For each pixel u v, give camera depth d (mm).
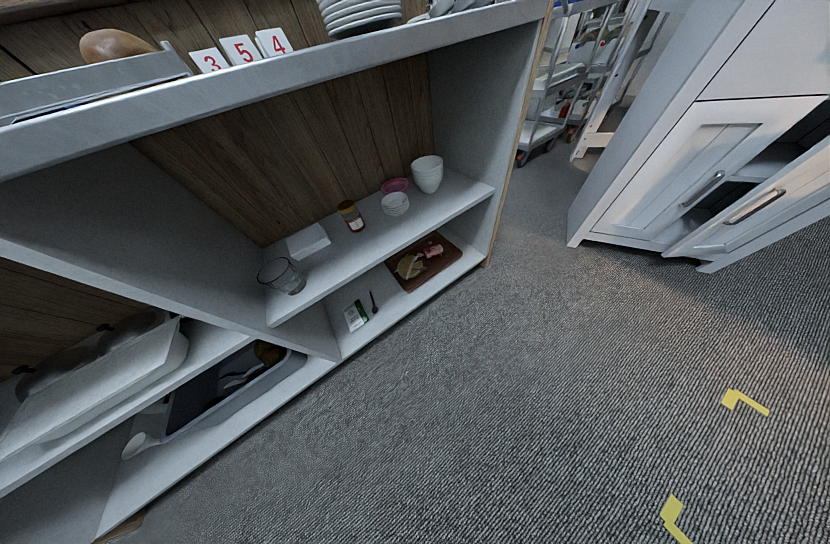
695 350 665
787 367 599
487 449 597
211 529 582
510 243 1118
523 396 665
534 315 834
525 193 1400
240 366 784
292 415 744
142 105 173
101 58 243
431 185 642
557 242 1066
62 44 292
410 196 714
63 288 447
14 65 281
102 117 165
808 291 718
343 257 558
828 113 590
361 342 767
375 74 547
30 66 288
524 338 782
